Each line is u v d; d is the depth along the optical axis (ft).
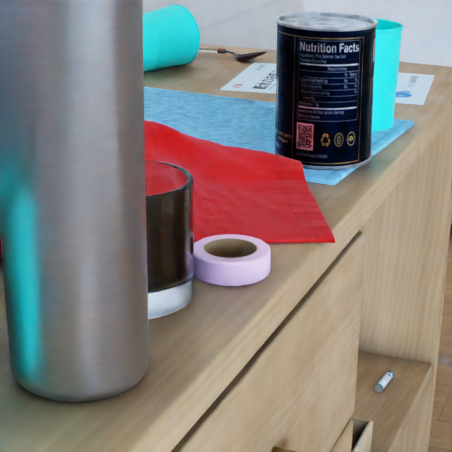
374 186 2.818
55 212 1.589
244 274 2.165
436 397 7.678
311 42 2.768
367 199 2.737
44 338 1.668
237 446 2.033
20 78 1.530
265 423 2.181
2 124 1.584
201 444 1.846
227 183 2.774
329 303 2.522
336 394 2.723
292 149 2.897
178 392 1.756
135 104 1.607
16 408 1.697
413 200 4.496
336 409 2.748
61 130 1.545
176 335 1.959
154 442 1.649
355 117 2.851
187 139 2.938
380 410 4.311
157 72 4.124
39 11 1.485
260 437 2.163
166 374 1.816
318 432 2.607
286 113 2.883
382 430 4.161
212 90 3.832
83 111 1.542
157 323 2.007
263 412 2.157
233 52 4.358
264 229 2.464
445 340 8.566
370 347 4.801
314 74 2.794
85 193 1.585
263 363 2.111
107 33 1.522
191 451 1.806
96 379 1.695
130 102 1.592
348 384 2.834
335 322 2.603
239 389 1.996
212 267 2.165
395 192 4.517
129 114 1.596
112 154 1.587
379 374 4.607
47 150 1.556
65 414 1.683
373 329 4.766
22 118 1.551
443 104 3.672
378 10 10.093
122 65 1.558
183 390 1.766
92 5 1.495
